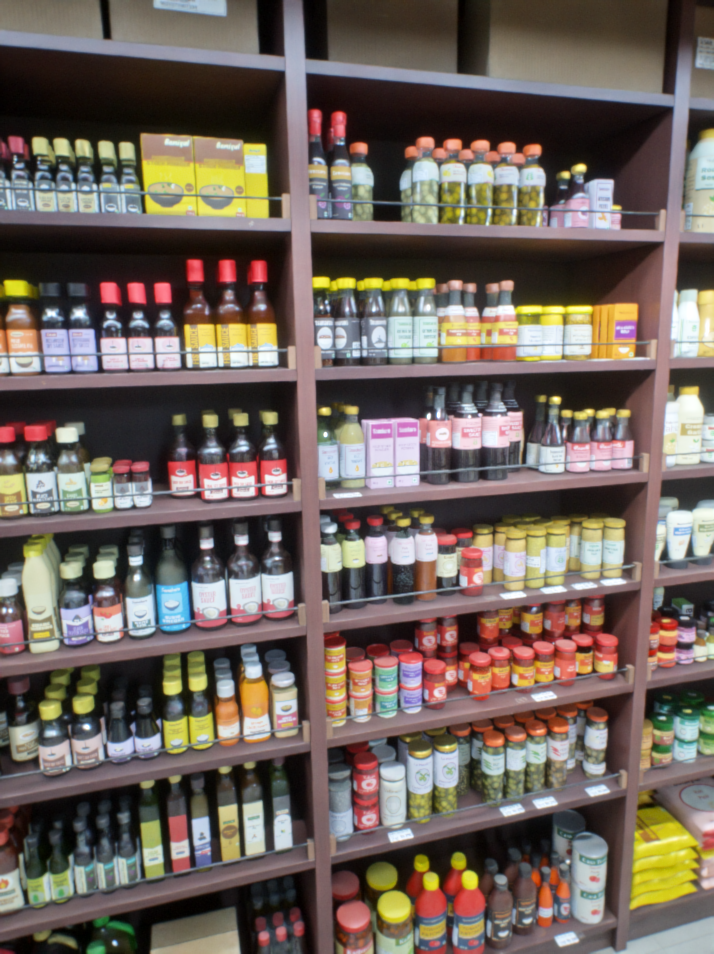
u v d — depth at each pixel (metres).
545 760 1.965
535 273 1.976
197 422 1.788
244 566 1.524
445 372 1.529
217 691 1.591
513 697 1.797
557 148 1.882
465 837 2.299
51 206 1.286
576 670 1.883
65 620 1.444
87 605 1.460
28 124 1.555
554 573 1.763
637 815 2.159
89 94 1.419
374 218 1.816
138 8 1.252
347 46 1.425
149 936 1.989
